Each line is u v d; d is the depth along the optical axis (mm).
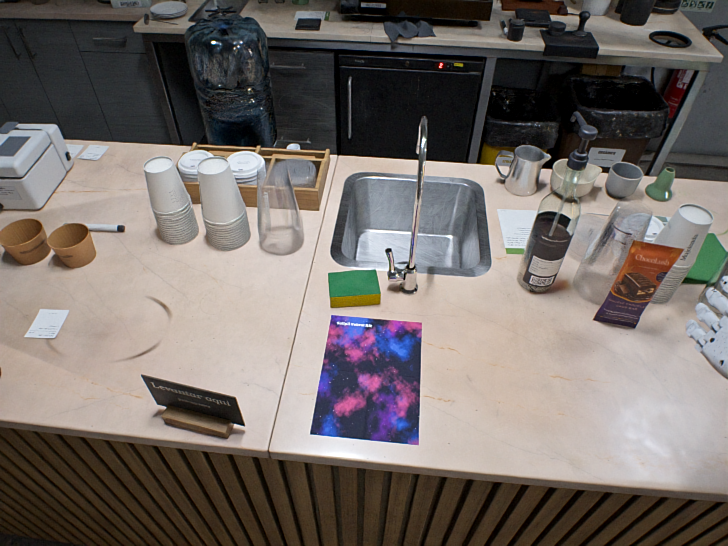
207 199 976
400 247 1303
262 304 960
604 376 853
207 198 974
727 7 2491
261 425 789
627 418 799
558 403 818
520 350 890
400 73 2134
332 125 2357
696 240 856
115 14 2247
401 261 1266
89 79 2516
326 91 2238
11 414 796
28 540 1561
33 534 1462
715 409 810
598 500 883
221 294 977
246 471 919
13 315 936
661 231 905
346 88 2208
